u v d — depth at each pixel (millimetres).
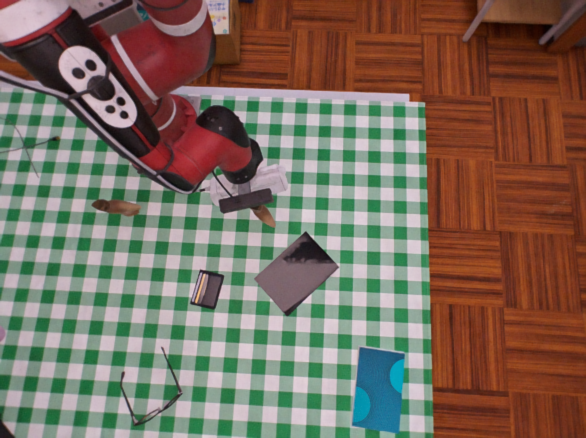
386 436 810
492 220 1837
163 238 917
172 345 861
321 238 909
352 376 838
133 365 853
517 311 1739
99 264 906
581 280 1765
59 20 341
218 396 834
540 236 1815
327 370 842
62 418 831
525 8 1895
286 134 972
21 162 969
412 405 822
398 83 2014
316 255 894
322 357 848
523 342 1708
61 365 856
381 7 2123
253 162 689
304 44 2079
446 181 1886
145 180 951
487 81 2006
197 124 569
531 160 1902
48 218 934
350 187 936
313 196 933
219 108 575
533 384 1668
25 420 831
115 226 926
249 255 903
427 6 2118
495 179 1883
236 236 914
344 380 836
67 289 894
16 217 936
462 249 1808
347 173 945
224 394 835
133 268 902
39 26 330
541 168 1891
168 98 854
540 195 1860
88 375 850
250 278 891
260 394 833
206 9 556
